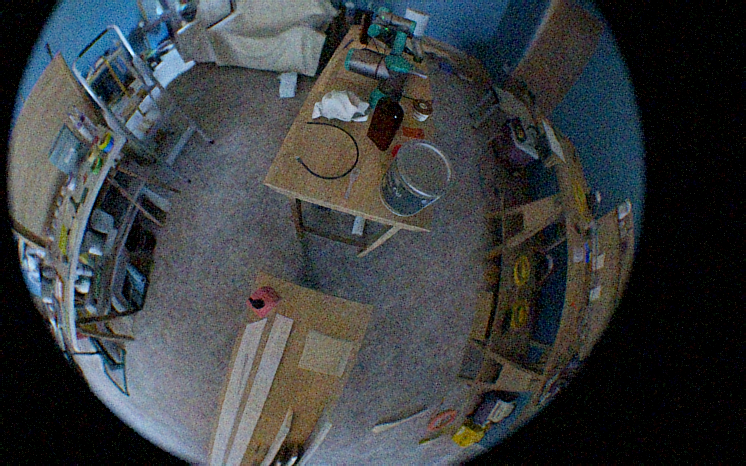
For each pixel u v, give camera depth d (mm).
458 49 2727
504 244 993
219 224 1261
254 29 1833
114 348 477
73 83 417
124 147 1180
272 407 387
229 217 1291
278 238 1248
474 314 975
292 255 1201
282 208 1347
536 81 1533
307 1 1675
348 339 576
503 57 1948
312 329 592
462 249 1230
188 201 1321
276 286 666
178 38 1789
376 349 913
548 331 454
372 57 577
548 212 663
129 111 828
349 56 592
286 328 575
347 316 622
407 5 2434
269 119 1725
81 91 526
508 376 321
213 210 1306
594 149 501
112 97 1935
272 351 524
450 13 2228
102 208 1173
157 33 2416
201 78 2069
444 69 2404
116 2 1000
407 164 431
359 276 1153
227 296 1035
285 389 448
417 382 749
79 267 500
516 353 543
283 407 393
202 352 799
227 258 1156
